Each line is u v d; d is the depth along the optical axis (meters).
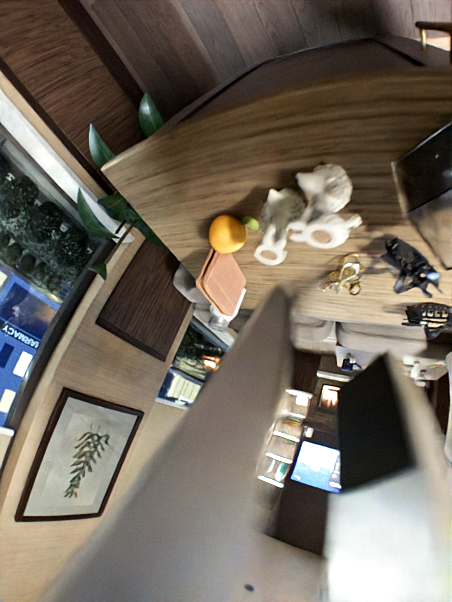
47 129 0.608
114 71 0.748
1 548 0.397
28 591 0.400
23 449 0.596
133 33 0.632
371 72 0.119
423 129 0.127
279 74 0.335
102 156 0.581
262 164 0.226
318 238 0.177
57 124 0.629
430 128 0.123
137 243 1.040
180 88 0.853
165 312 1.218
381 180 0.185
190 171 0.268
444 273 0.236
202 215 0.334
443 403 1.928
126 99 0.842
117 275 0.966
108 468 0.906
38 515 0.568
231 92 0.371
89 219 0.570
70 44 0.547
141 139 0.960
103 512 0.855
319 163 0.200
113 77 0.759
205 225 0.352
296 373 3.319
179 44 0.662
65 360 0.778
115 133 0.842
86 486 0.791
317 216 0.169
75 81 0.627
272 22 0.511
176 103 0.929
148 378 1.147
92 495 0.809
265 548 1.832
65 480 0.710
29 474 0.586
